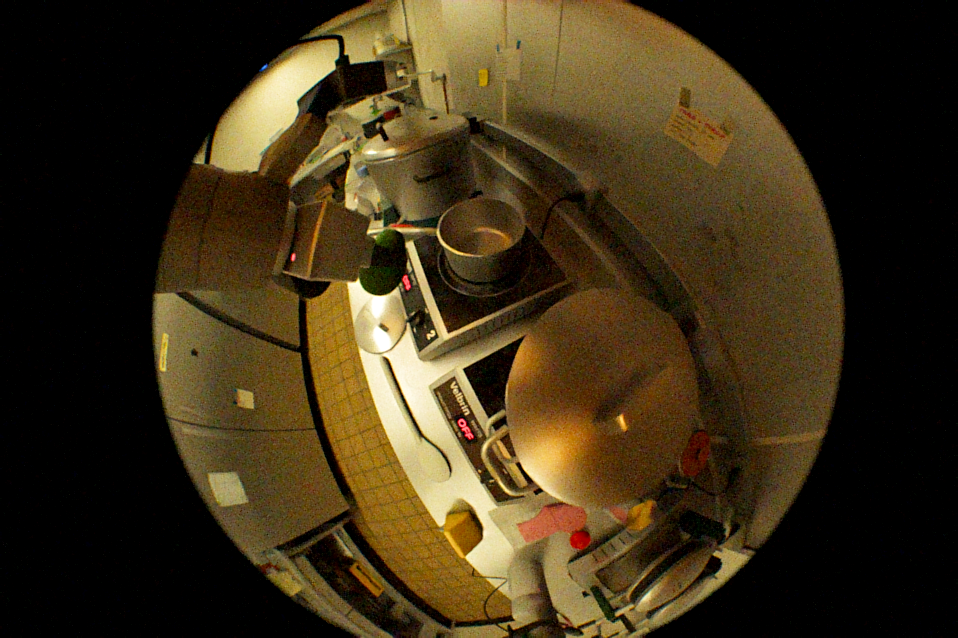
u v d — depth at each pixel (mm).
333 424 1194
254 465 343
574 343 192
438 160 409
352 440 1160
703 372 310
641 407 136
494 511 362
